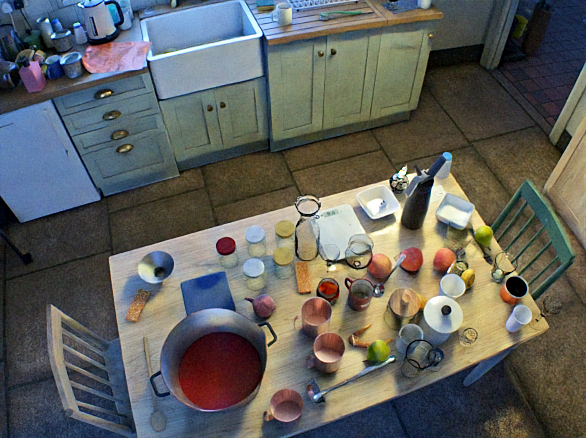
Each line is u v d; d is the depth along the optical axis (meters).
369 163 2.934
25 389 2.045
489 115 3.234
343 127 3.033
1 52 2.011
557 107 3.322
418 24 2.453
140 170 2.638
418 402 2.047
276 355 1.416
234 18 2.539
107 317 2.298
